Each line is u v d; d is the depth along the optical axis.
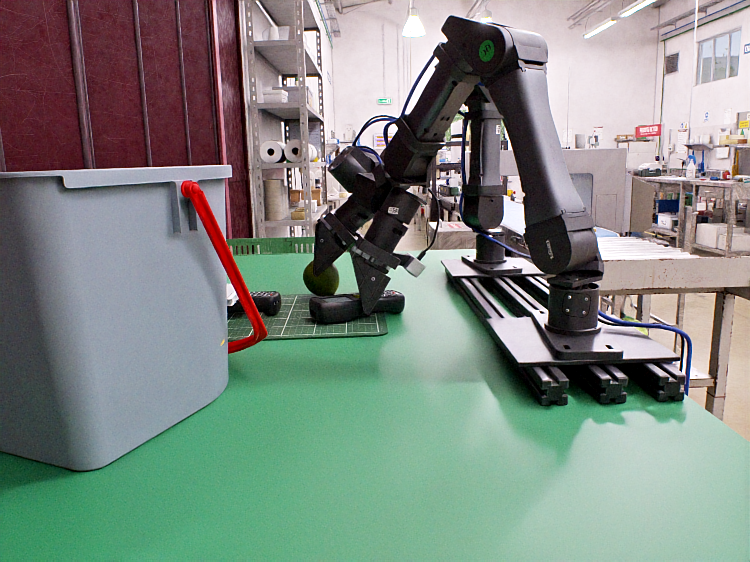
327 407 0.642
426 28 13.340
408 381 0.711
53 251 0.459
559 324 0.729
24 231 0.451
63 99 1.426
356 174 1.062
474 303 1.031
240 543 0.414
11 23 1.289
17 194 0.443
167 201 0.564
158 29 2.159
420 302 1.100
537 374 0.640
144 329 0.552
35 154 1.364
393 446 0.550
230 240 2.148
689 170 6.558
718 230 6.062
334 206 7.220
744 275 2.079
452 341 0.861
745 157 6.148
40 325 0.475
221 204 0.660
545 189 0.722
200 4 2.615
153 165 2.174
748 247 5.862
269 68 4.134
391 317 1.001
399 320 0.981
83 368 0.493
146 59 2.112
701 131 7.102
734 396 2.809
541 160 0.724
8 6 1.280
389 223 0.962
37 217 0.449
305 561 0.394
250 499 0.469
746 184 5.652
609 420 0.590
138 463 0.530
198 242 0.612
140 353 0.550
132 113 1.851
